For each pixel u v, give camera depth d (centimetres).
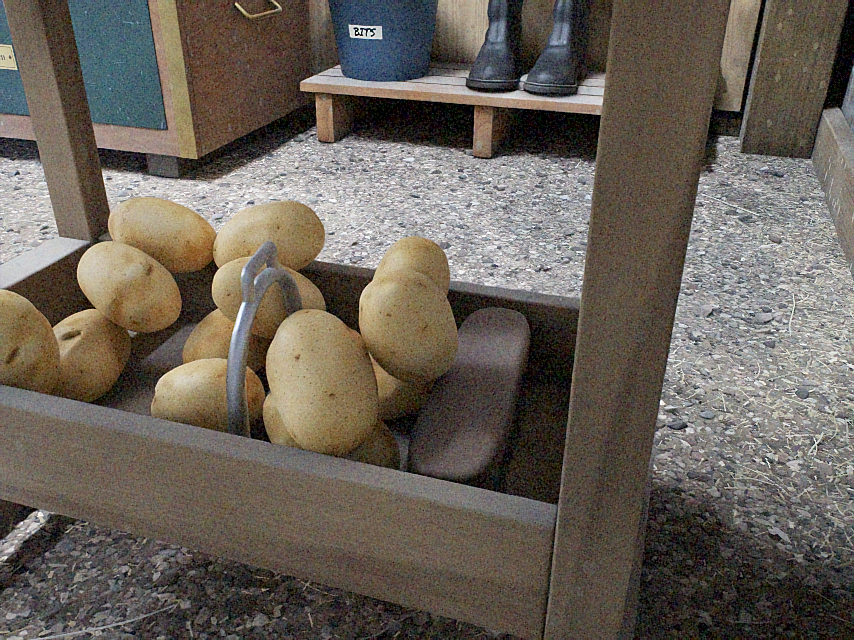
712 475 75.2
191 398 48.5
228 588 62.6
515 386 49.0
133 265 56.9
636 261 29.1
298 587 62.7
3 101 154.5
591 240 29.3
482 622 41.5
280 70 171.2
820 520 69.7
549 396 59.2
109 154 167.3
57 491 48.1
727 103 176.8
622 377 31.5
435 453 42.5
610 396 32.1
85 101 64.7
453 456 42.3
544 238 127.2
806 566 64.9
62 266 65.1
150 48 139.0
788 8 154.3
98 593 62.1
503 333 54.2
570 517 35.6
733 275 115.0
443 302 44.1
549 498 49.1
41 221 132.5
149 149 149.1
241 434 45.3
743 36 169.8
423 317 42.6
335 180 152.5
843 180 130.5
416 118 195.6
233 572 64.0
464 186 149.9
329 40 199.3
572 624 38.6
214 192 146.0
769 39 157.8
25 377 48.9
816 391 87.8
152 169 153.4
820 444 79.3
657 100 26.3
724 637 58.7
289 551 43.8
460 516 38.6
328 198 143.4
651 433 32.3
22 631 58.9
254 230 58.4
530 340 54.8
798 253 121.7
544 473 51.3
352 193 145.9
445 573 40.7
